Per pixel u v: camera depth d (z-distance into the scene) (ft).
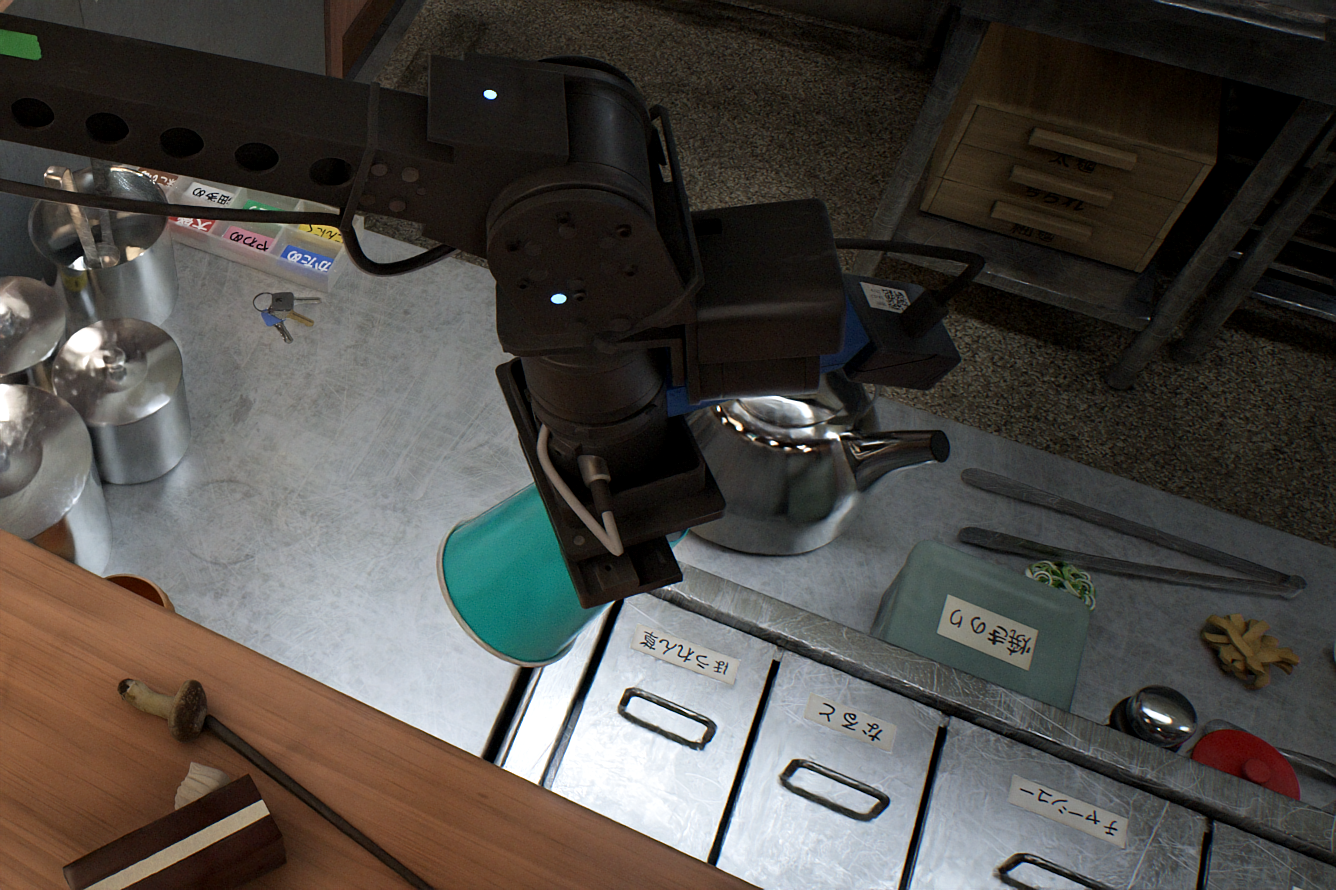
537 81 1.485
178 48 1.528
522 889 2.360
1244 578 3.252
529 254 1.462
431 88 1.474
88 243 3.979
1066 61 6.124
